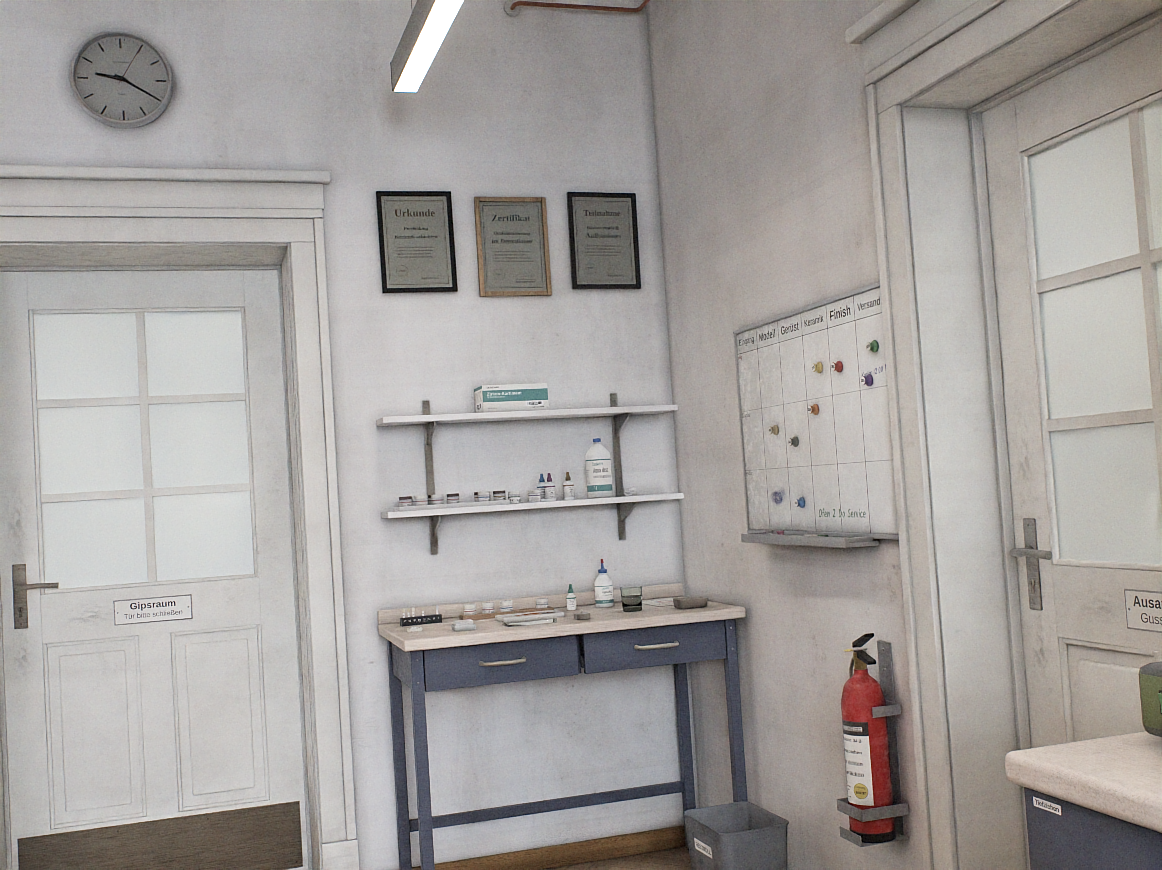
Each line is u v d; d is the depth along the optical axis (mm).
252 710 4144
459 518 4022
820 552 3300
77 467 4030
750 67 3568
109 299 4075
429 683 3454
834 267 3158
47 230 3680
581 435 4167
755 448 3623
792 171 3352
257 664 4158
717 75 3790
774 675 3603
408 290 4001
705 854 3345
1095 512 2600
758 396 3587
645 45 4329
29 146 3695
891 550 2960
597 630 3577
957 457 2809
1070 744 1519
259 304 4220
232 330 4206
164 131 3816
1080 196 2599
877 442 2972
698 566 4118
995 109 2827
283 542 4195
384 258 3983
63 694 3962
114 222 3739
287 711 4165
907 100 2805
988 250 2854
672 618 3650
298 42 3959
